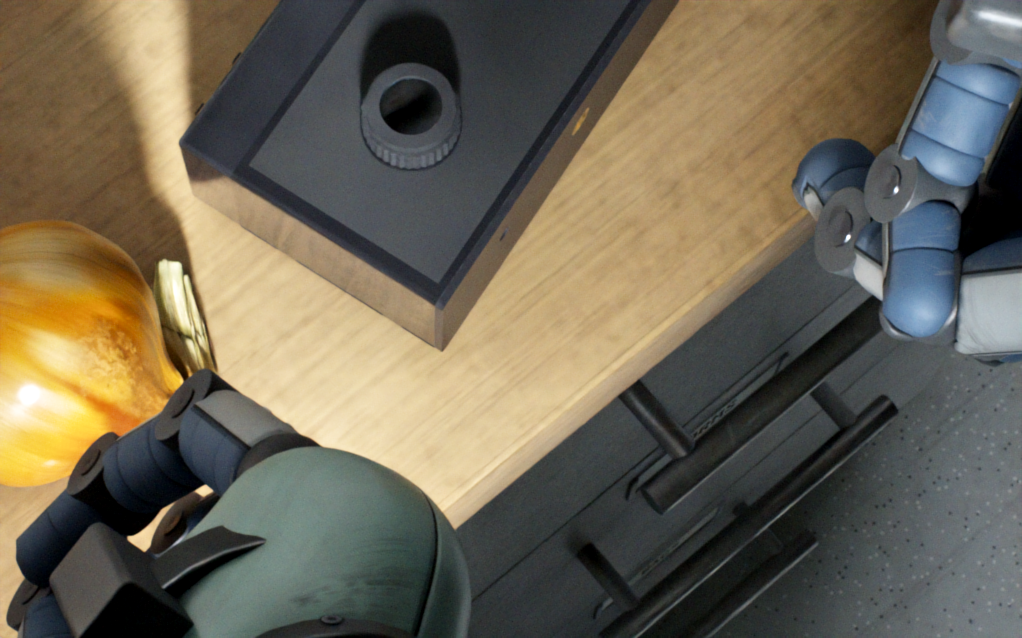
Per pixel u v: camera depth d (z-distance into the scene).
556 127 0.685
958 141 0.484
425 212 0.677
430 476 0.700
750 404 0.836
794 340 1.040
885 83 0.740
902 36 0.745
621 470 0.992
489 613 1.046
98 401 0.643
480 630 1.066
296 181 0.678
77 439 0.646
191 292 0.707
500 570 0.978
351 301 0.715
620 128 0.733
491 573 0.969
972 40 0.394
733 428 0.833
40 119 0.730
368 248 0.673
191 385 0.506
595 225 0.724
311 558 0.420
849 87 0.739
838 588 1.610
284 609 0.410
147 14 0.741
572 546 1.060
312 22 0.692
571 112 0.687
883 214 0.491
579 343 0.713
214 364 0.709
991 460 1.639
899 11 0.747
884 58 0.742
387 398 0.707
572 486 0.941
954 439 1.642
